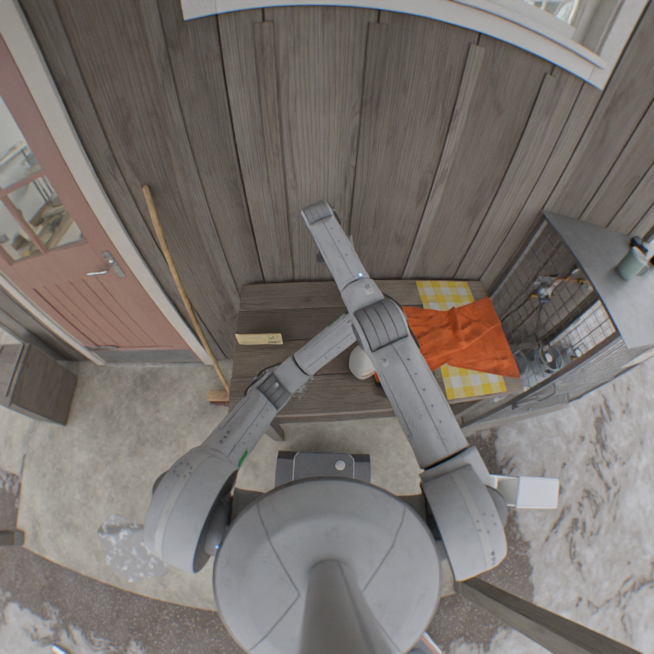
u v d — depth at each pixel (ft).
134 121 1.609
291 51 1.371
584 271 2.133
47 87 0.993
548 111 1.565
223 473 1.208
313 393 2.822
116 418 4.957
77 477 4.108
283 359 3.017
